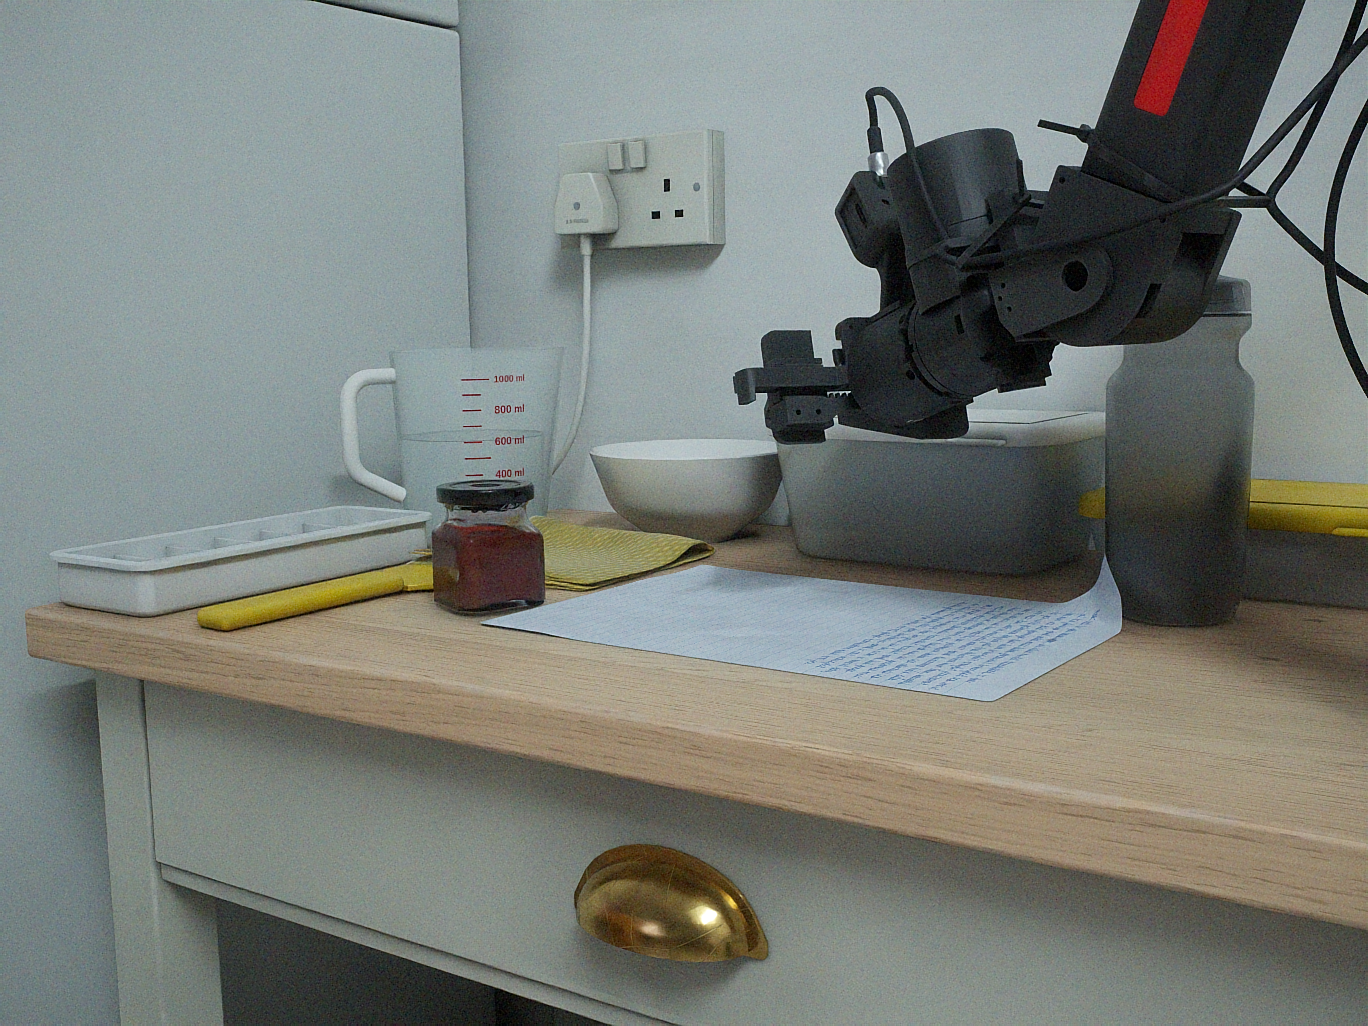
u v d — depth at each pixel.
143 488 0.985
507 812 0.698
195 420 1.016
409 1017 1.229
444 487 0.817
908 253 0.698
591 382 1.239
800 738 0.570
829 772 0.558
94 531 0.957
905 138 0.687
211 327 1.022
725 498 1.022
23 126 0.899
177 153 0.991
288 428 1.084
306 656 0.725
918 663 0.685
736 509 1.031
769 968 0.622
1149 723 0.582
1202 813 0.481
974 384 0.698
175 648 0.780
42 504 0.925
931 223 0.681
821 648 0.718
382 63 1.137
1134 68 0.604
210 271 1.018
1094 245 0.615
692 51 1.143
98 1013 0.982
